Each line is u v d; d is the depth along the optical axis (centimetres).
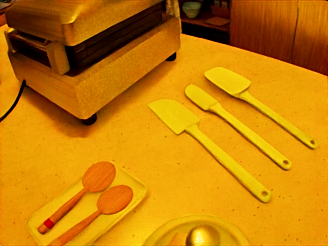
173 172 34.2
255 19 153.5
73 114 42.7
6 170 37.4
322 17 119.6
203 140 37.0
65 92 40.5
